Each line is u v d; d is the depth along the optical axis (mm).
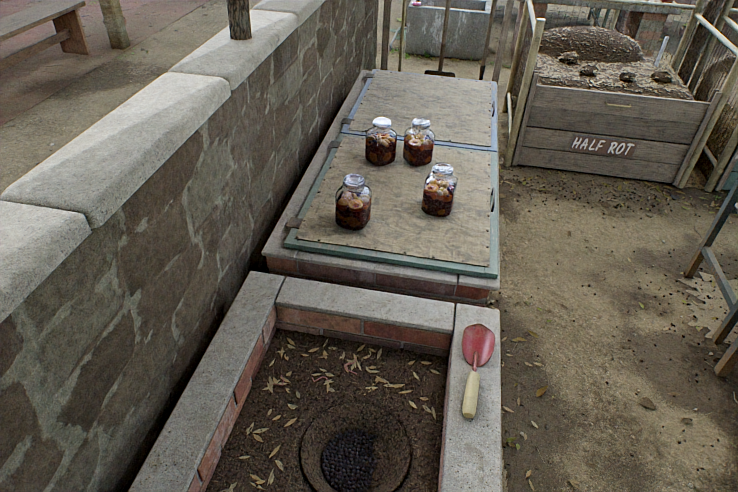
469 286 1760
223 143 1646
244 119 1762
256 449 1392
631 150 3374
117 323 1210
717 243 3020
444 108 2760
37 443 994
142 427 1387
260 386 1548
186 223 1456
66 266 1006
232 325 1563
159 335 1411
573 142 3413
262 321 1583
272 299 1656
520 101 3309
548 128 3414
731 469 1939
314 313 1652
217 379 1412
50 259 932
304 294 1680
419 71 4959
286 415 1473
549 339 2400
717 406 2152
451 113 2712
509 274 2742
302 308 1650
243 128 1762
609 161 3458
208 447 1288
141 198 1216
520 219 3131
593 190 3401
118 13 4940
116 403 1246
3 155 3480
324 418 1483
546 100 3285
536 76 3187
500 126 4105
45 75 4533
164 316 1413
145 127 1284
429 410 1503
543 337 2408
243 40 1813
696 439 2030
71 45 4914
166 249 1360
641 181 3516
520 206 3240
